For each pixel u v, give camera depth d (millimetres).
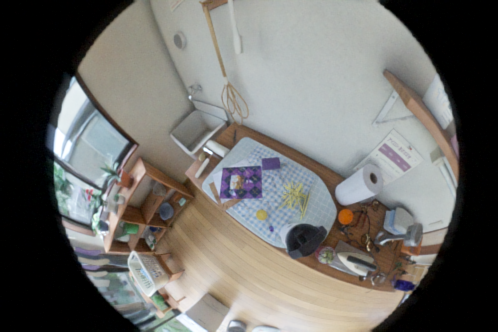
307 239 232
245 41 291
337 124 370
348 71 202
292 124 531
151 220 923
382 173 335
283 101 454
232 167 612
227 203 526
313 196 500
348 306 409
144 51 335
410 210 256
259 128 726
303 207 475
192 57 474
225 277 879
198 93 799
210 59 442
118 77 290
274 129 645
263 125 677
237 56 369
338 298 543
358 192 344
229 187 561
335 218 436
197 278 858
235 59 387
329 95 307
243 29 245
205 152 726
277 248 437
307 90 347
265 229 457
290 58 280
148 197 941
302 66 282
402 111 145
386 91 155
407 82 81
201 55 437
